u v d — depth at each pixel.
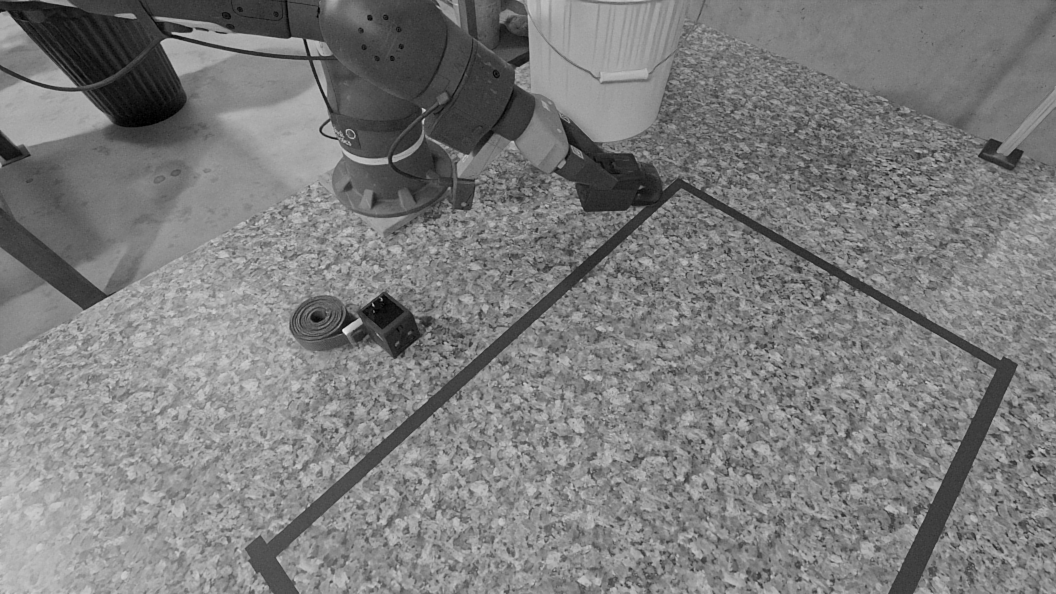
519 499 0.586
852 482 0.601
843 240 0.827
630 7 0.757
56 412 0.642
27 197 1.874
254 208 1.852
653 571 0.544
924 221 0.854
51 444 0.618
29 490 0.587
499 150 0.561
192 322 0.723
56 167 1.972
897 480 0.603
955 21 1.120
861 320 0.736
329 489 0.590
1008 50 1.086
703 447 0.624
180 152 2.032
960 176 0.922
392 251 0.804
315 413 0.645
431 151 0.881
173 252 1.726
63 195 1.882
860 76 1.319
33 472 0.598
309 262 0.789
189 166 1.983
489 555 0.552
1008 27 1.065
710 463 0.612
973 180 0.916
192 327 0.718
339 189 0.843
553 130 0.525
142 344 0.701
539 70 0.916
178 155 2.021
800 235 0.833
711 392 0.667
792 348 0.707
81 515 0.571
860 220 0.854
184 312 0.733
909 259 0.805
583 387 0.669
